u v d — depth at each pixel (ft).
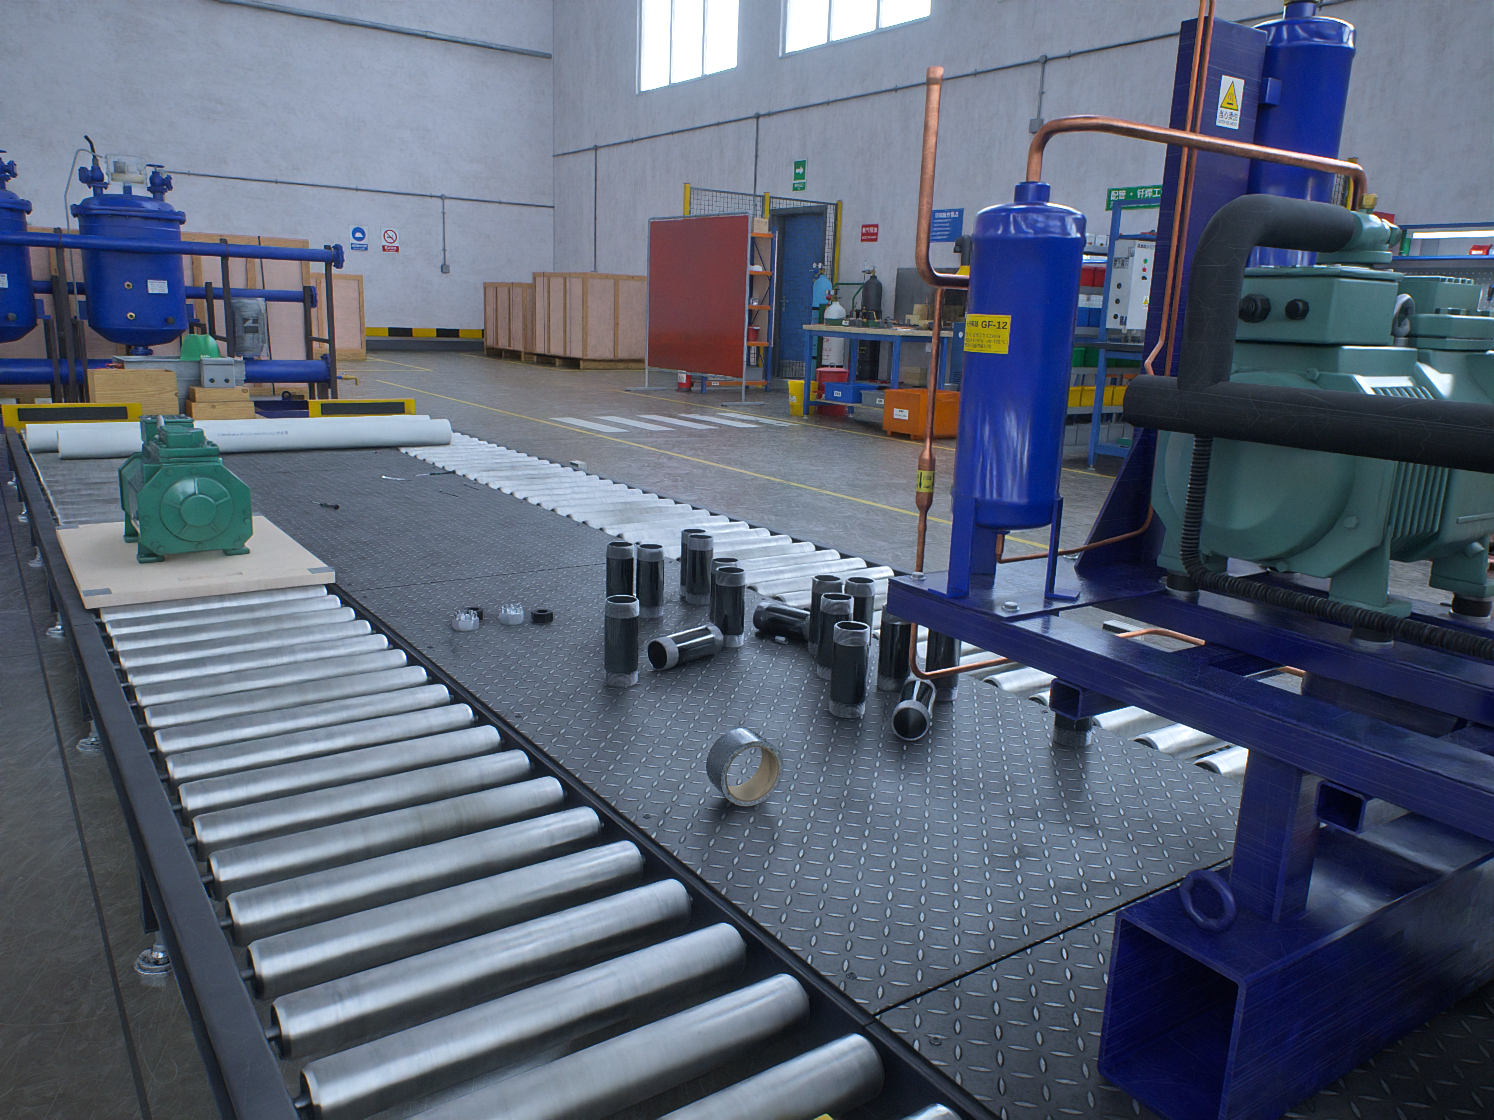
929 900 4.203
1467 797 2.621
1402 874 3.416
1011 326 3.840
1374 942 3.207
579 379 43.405
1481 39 24.926
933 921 4.059
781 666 6.875
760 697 6.315
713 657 6.997
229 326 24.104
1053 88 34.545
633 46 54.727
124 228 22.734
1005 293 3.827
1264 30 4.575
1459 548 3.979
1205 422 3.432
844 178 42.948
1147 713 6.418
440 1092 4.335
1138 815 4.999
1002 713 6.216
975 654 7.261
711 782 4.985
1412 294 3.928
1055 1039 3.422
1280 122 4.586
